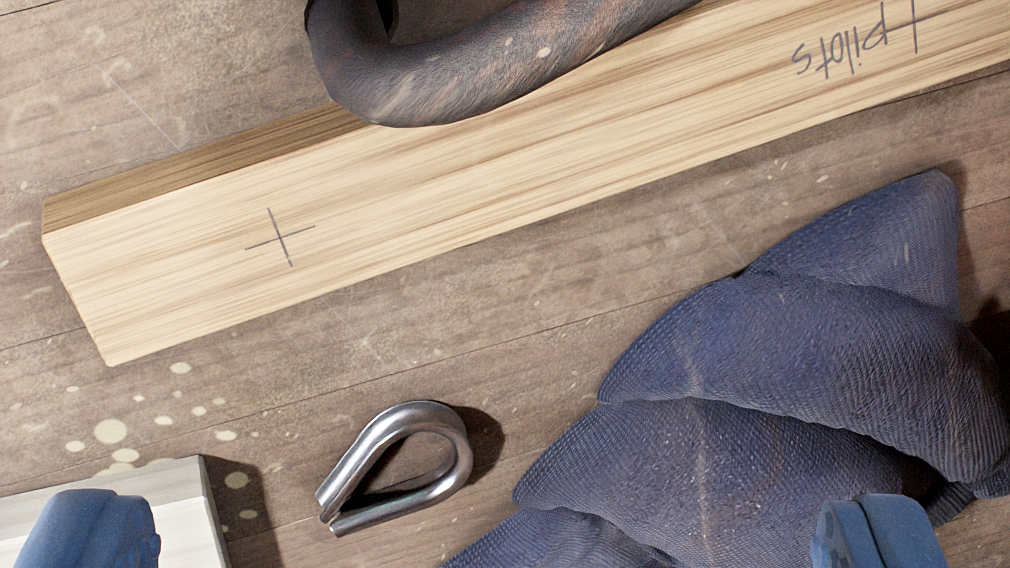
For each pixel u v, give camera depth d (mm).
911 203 388
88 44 322
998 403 415
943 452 410
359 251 346
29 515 375
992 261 422
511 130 338
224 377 380
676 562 428
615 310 399
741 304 391
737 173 383
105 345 343
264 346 377
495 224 351
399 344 387
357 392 393
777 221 395
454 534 430
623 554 425
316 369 385
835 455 394
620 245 387
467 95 285
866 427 396
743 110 350
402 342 387
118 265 332
